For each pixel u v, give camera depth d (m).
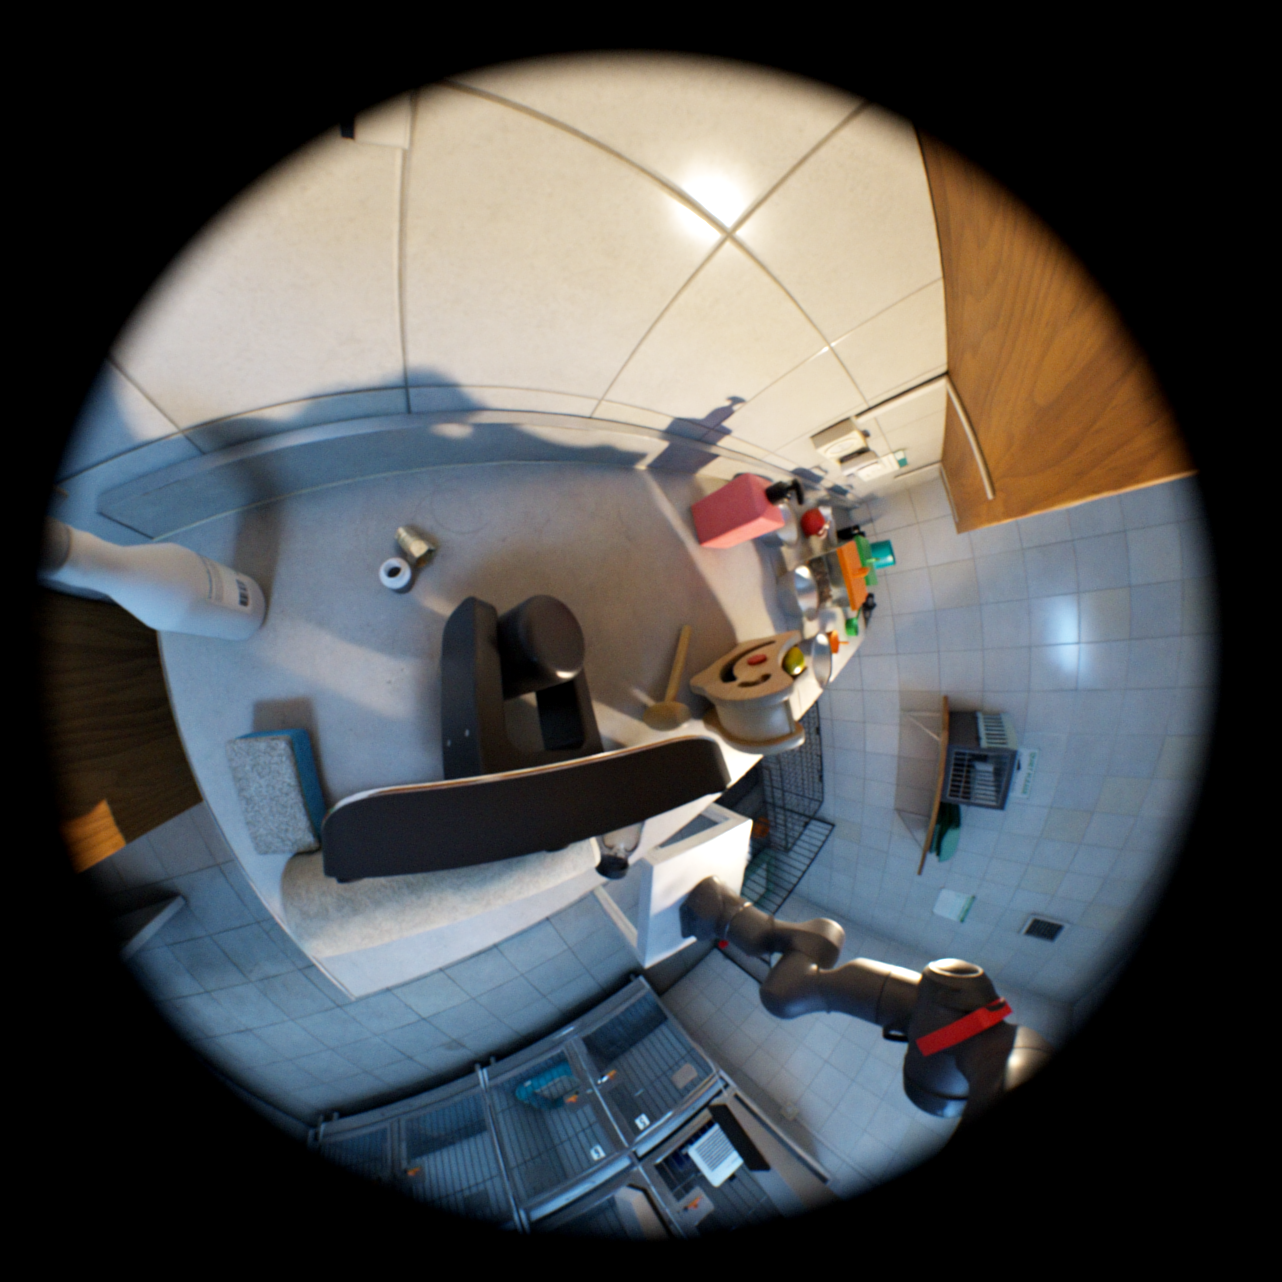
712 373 0.239
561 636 0.197
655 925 0.545
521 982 0.919
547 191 0.051
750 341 0.192
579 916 1.145
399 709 0.226
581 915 1.152
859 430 0.376
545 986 0.975
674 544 0.427
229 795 0.117
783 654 0.390
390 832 0.076
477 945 0.224
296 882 0.107
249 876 0.110
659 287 0.130
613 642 0.358
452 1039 0.641
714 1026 1.034
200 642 0.115
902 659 1.045
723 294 0.138
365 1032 0.440
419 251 0.061
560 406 0.250
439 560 0.255
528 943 0.986
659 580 0.405
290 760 0.140
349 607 0.205
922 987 0.139
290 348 0.069
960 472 0.352
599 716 0.341
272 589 0.161
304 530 0.177
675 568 0.424
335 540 0.196
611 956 1.205
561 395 0.234
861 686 1.253
